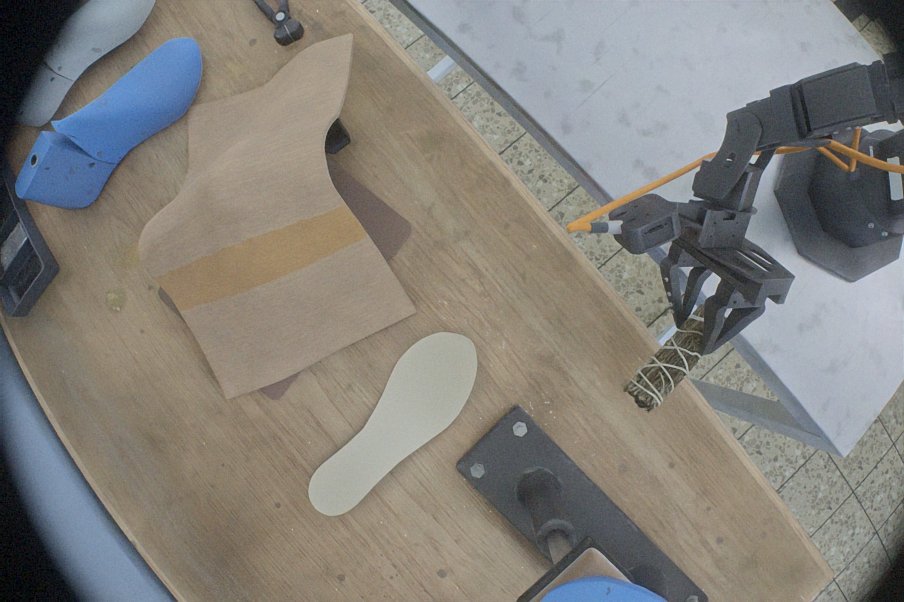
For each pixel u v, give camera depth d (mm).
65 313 499
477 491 489
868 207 416
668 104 504
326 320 462
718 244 368
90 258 501
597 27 508
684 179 501
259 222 368
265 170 359
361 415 492
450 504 488
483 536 487
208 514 489
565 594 236
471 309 496
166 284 437
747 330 494
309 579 486
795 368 492
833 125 255
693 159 502
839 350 492
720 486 487
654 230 344
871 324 493
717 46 507
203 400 494
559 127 504
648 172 501
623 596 231
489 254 498
